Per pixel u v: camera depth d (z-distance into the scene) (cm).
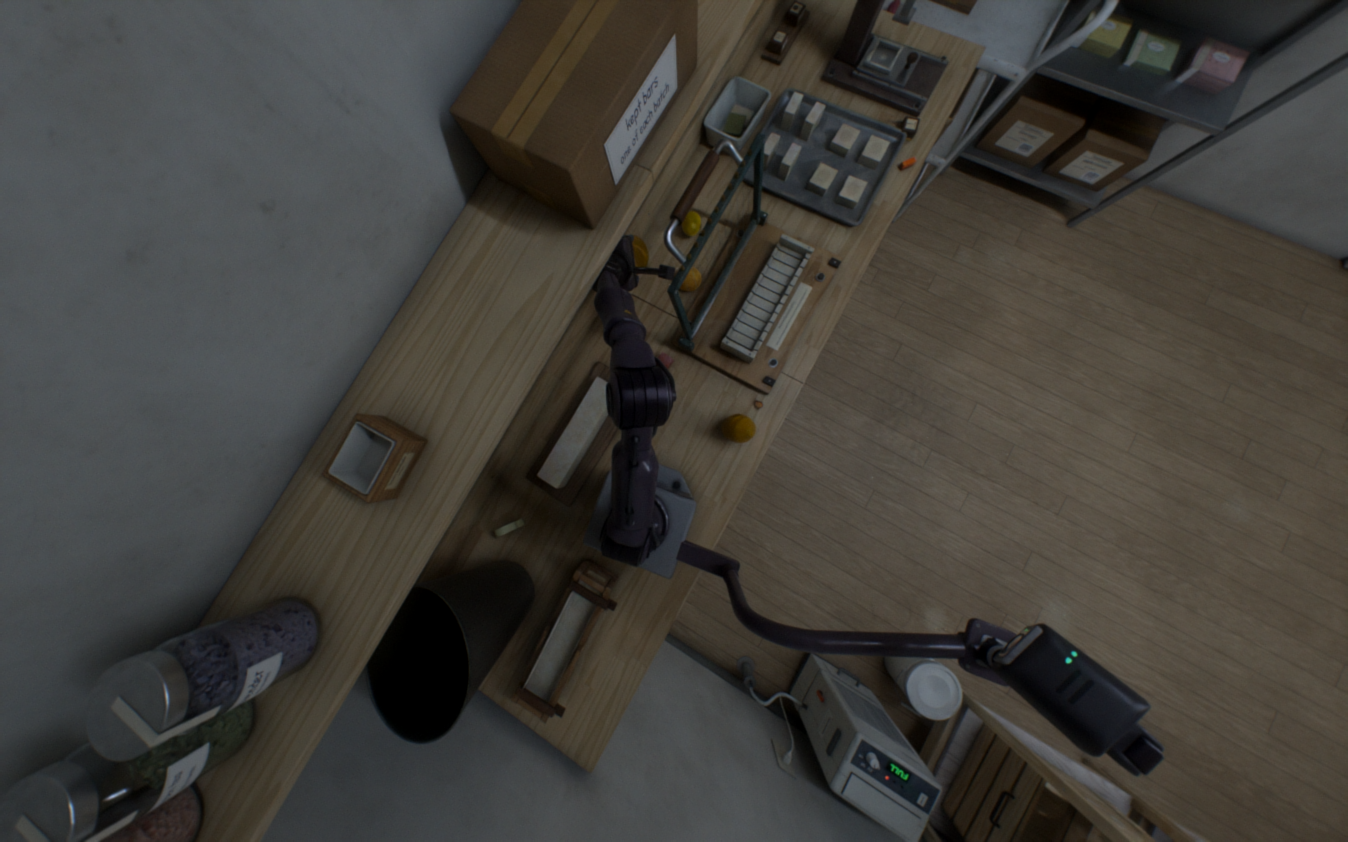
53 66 20.5
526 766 79.7
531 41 38.1
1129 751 27.3
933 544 161.2
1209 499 153.8
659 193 93.7
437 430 44.3
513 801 72.3
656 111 43.8
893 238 179.7
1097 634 151.4
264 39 26.6
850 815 119.6
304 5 27.4
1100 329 165.9
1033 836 110.8
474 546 92.7
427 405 44.8
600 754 84.0
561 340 87.9
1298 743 141.0
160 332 29.2
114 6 21.1
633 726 105.8
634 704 114.1
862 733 113.2
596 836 74.3
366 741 68.6
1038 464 161.3
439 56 37.0
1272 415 155.5
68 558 31.0
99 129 22.6
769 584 165.2
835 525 165.8
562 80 37.1
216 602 44.2
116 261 25.6
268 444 41.0
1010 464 162.3
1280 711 142.7
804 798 115.6
